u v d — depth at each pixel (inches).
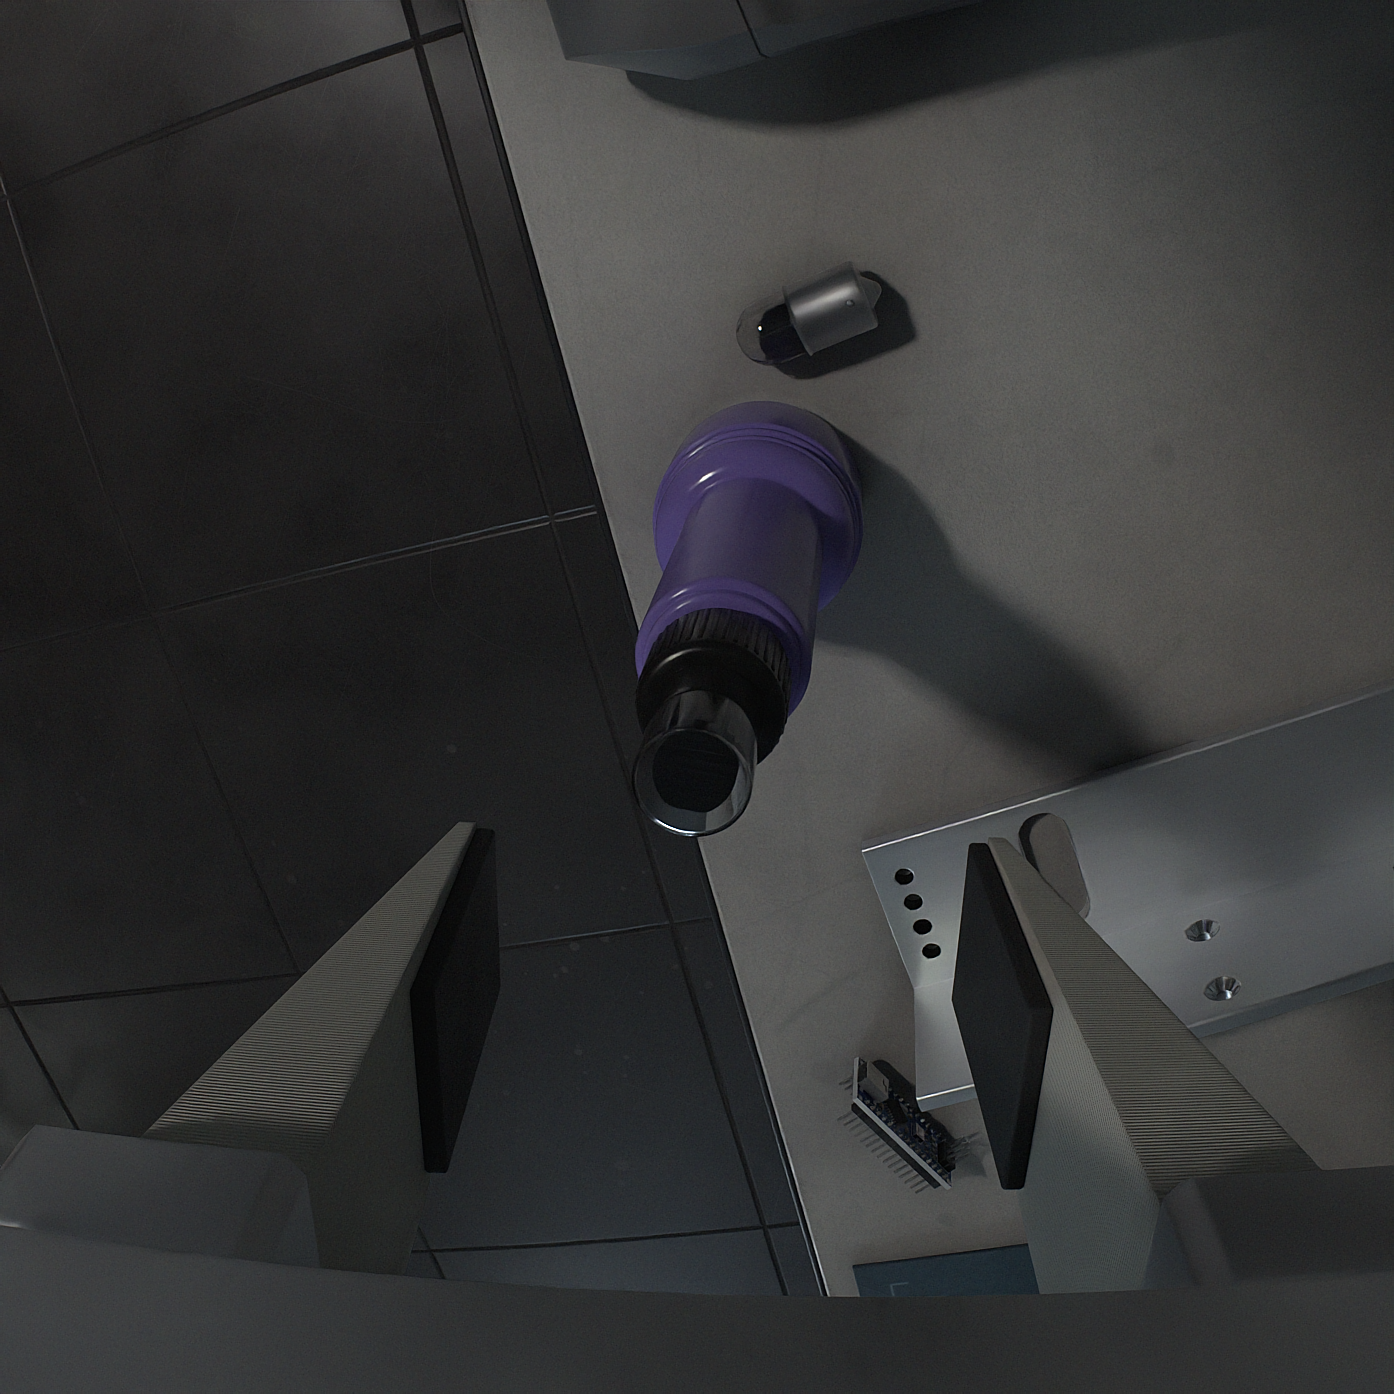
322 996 3.96
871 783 13.54
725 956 14.60
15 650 55.71
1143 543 12.22
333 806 56.64
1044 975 4.33
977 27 10.62
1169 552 12.22
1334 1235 2.65
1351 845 12.93
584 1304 2.14
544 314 12.10
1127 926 13.61
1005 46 10.65
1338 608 12.20
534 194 11.65
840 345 11.87
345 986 4.03
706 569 8.93
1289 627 12.34
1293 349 11.32
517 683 53.26
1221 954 12.62
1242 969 12.29
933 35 10.69
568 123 11.37
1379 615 12.17
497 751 54.57
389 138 45.42
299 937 59.70
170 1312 2.05
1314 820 12.88
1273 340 11.32
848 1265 16.26
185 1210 2.70
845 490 11.19
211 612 53.72
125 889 60.04
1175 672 12.68
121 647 54.93
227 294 48.36
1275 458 11.73
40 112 46.19
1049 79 10.71
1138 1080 3.58
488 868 5.25
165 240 47.76
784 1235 63.39
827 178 11.30
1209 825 13.04
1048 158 10.98
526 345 47.89
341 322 48.32
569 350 12.19
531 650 52.62
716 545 9.37
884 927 14.19
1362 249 10.88
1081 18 10.46
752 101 11.11
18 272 48.86
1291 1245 2.63
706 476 11.00
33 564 53.91
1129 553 12.28
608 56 9.87
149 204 47.26
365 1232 3.62
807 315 11.19
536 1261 66.26
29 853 60.06
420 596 52.30
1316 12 10.13
